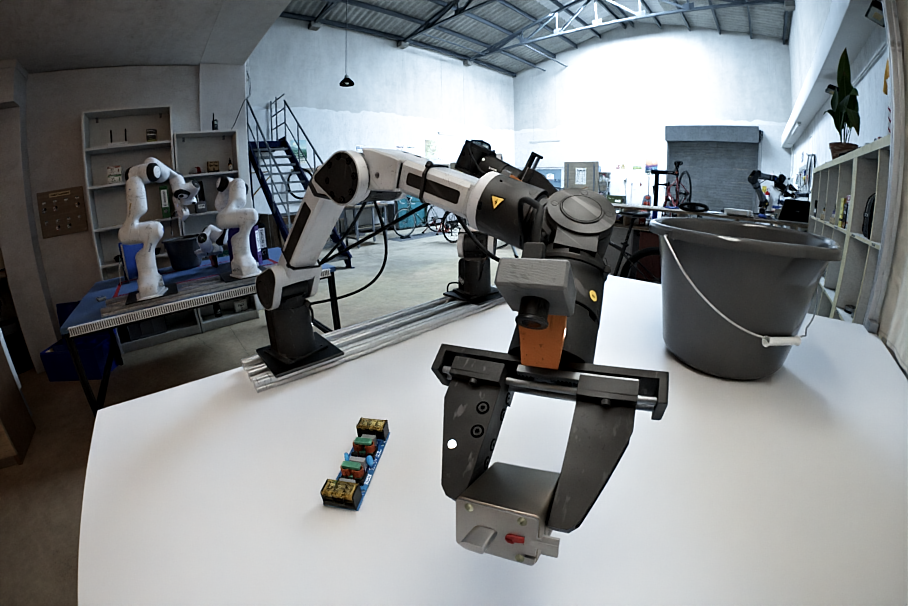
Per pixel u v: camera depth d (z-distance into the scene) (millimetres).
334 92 8013
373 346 667
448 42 9091
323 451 396
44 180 1867
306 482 344
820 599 146
